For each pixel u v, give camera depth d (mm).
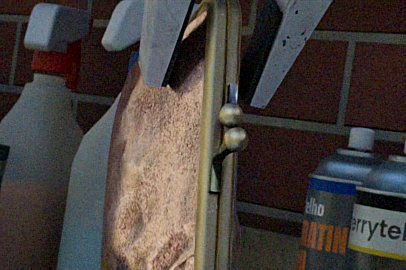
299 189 982
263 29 374
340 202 810
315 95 981
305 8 363
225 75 352
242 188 1027
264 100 378
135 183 371
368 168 814
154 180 362
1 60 1297
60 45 1073
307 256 823
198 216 337
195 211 342
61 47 1074
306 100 987
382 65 936
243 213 1024
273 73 374
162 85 370
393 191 657
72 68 1120
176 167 355
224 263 331
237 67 353
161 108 372
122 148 387
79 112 1194
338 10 973
